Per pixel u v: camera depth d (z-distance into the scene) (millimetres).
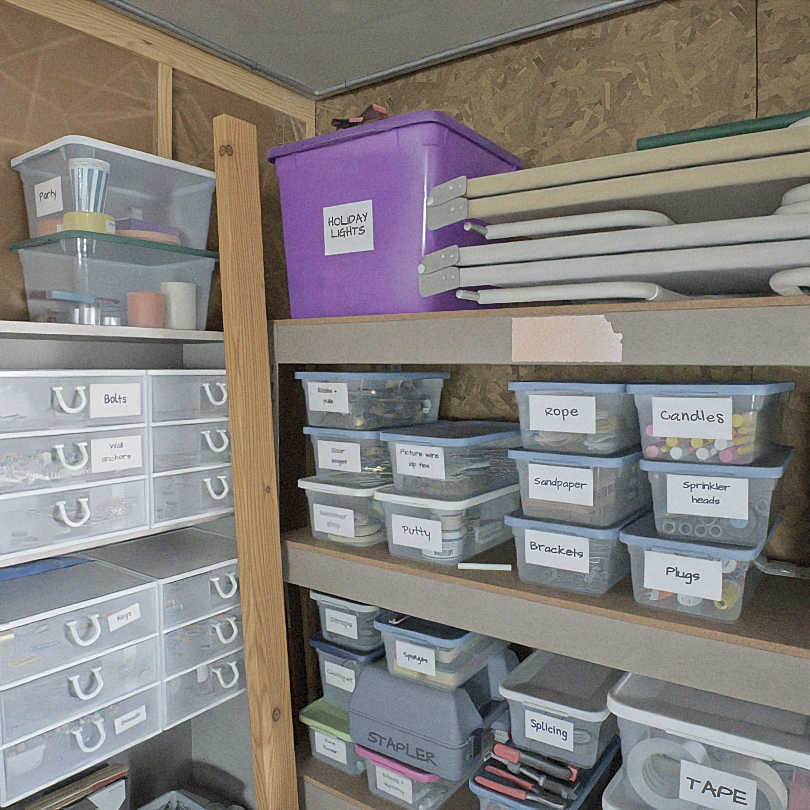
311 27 1570
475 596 1205
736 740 969
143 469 1239
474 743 1286
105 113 1490
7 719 1024
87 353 1456
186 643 1411
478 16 1515
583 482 1106
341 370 2006
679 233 811
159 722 1254
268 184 1900
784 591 1139
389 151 1311
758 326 920
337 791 1429
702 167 801
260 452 1401
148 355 1581
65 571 1293
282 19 1531
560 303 1598
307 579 1449
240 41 1637
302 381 1470
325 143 1375
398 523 1337
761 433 1011
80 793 1379
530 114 1619
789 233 746
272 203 1918
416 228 1297
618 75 1490
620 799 1116
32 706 1121
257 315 1408
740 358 935
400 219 1316
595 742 1220
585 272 886
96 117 1472
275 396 1476
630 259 849
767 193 910
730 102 1359
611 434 1178
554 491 1140
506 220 1118
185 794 1662
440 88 1763
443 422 1594
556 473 1134
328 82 1887
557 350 1094
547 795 1213
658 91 1441
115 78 1504
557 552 1144
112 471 1234
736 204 979
